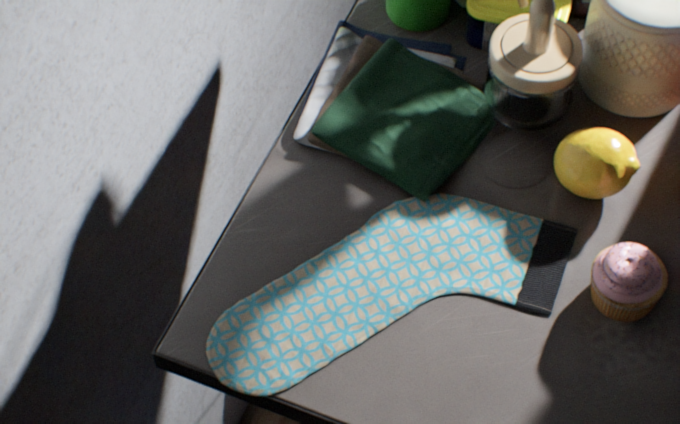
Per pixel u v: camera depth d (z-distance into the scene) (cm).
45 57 102.2
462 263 100.8
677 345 96.8
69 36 104.8
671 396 94.4
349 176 105.9
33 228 110.3
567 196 104.5
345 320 98.0
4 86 97.7
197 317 98.6
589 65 107.7
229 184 155.5
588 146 99.5
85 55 108.6
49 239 113.9
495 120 109.0
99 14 108.5
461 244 101.7
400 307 98.6
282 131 108.8
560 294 99.4
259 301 99.0
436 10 112.7
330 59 110.6
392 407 94.1
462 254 101.2
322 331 97.5
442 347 96.9
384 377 95.5
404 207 103.8
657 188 104.9
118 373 141.4
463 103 108.7
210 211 152.2
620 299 94.7
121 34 113.8
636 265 94.2
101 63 112.0
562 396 94.5
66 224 116.2
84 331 128.4
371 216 103.6
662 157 106.6
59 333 122.8
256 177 106.0
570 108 109.6
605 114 109.2
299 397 94.7
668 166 106.1
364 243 101.9
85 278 124.3
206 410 178.8
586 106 109.7
